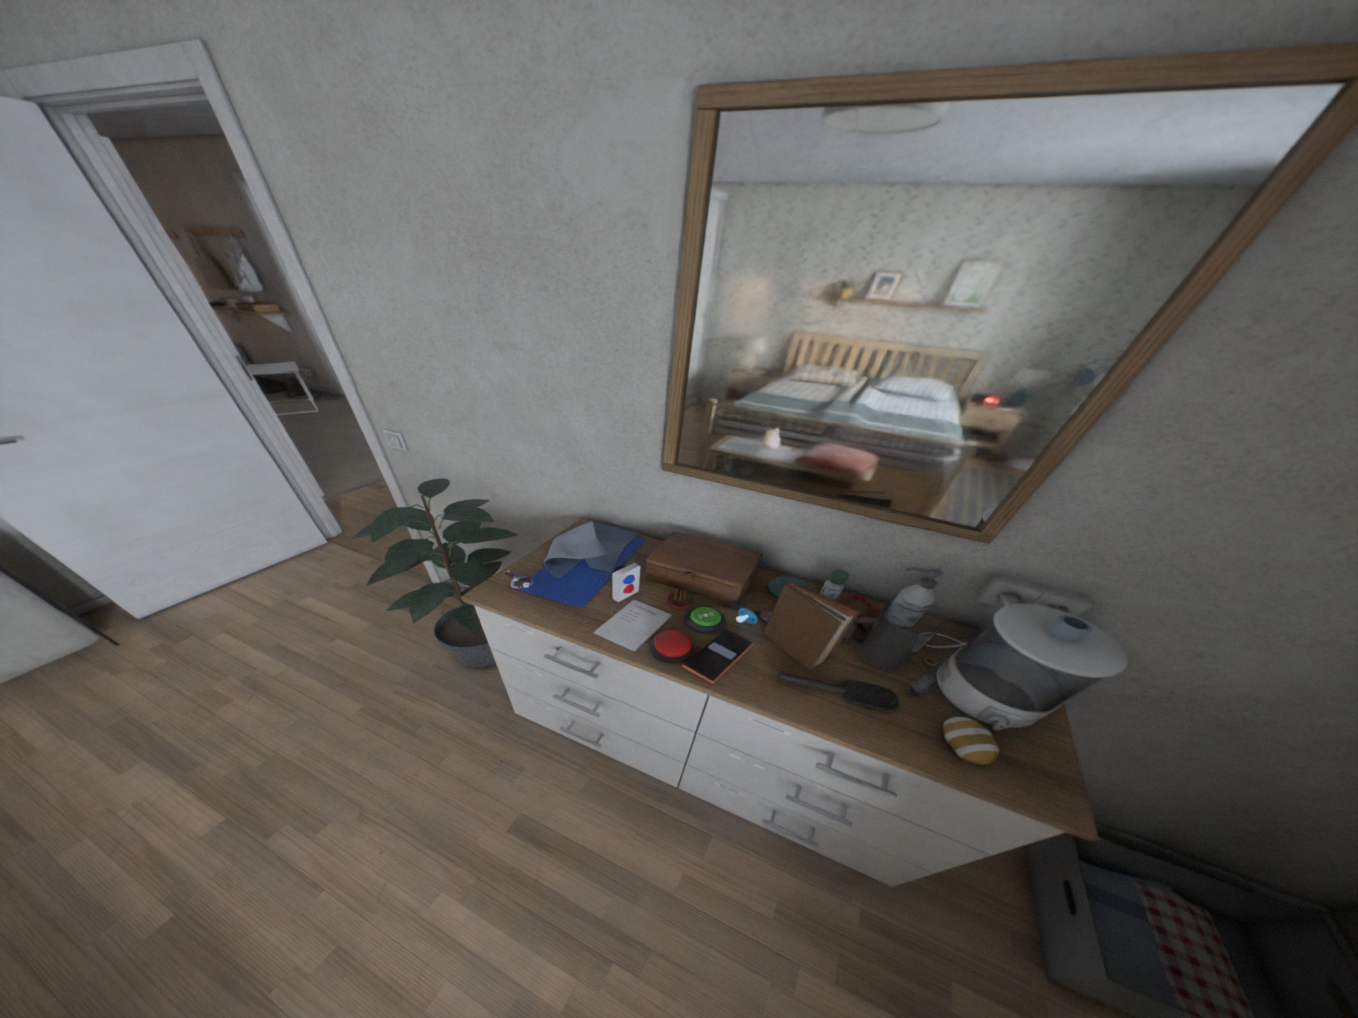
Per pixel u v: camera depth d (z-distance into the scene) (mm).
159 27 950
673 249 823
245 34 887
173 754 1441
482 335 1129
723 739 1011
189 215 3957
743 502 1133
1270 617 813
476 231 956
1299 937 1093
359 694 1667
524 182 853
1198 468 717
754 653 956
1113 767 1202
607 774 1462
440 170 903
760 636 1001
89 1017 956
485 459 1447
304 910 1126
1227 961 1092
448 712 1624
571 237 883
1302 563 742
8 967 1013
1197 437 693
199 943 1064
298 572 2249
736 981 1058
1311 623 793
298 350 4575
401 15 760
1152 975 1053
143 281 1519
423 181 932
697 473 1100
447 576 2144
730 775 1128
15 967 1013
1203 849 1263
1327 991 1013
